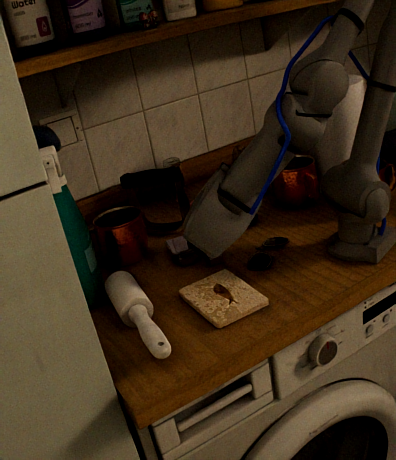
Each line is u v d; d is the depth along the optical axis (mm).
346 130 1058
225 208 812
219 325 779
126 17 1007
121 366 743
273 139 773
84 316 636
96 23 965
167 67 1226
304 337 870
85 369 658
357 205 827
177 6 1053
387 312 975
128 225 972
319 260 902
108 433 706
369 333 964
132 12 1005
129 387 700
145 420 678
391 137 1212
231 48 1298
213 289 863
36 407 637
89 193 1217
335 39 755
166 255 1019
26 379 620
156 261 1005
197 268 954
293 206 1099
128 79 1186
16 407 623
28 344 608
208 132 1334
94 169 1207
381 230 876
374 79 812
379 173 983
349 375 981
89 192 1217
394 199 1056
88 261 864
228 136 1368
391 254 875
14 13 900
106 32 990
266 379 853
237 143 1373
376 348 1001
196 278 923
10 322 589
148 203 1273
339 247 897
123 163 1240
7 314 585
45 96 1103
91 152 1192
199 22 986
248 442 887
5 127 528
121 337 806
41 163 558
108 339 807
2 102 519
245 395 870
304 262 905
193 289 872
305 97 760
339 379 968
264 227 1050
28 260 580
